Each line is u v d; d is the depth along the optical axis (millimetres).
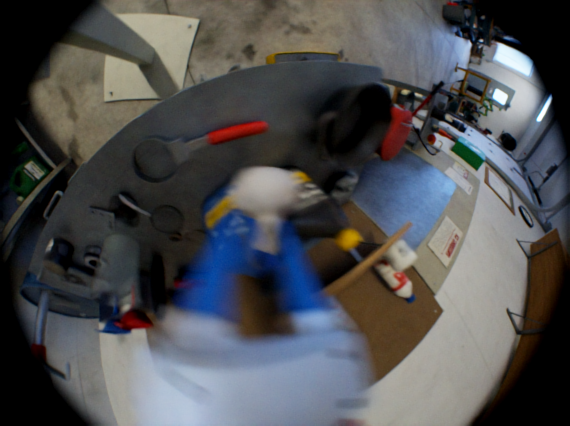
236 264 189
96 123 329
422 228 535
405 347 280
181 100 139
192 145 184
